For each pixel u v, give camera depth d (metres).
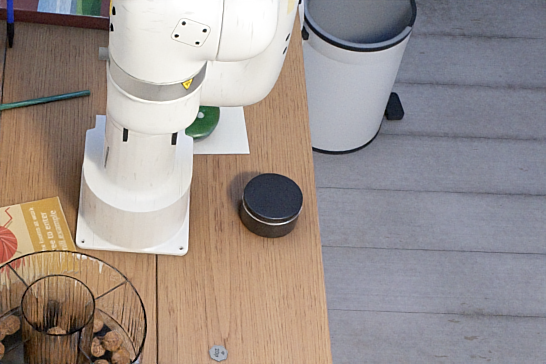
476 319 2.368
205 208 1.540
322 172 2.552
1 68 1.655
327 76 2.421
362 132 2.546
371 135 2.581
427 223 2.491
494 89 2.700
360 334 2.338
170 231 1.490
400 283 2.407
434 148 2.600
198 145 1.594
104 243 1.497
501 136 2.626
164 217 1.457
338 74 2.406
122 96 1.021
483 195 2.536
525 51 2.766
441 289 2.403
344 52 2.359
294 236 1.522
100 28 1.700
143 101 0.999
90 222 1.497
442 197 2.529
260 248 1.510
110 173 1.441
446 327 2.355
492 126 2.641
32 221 1.513
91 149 1.485
